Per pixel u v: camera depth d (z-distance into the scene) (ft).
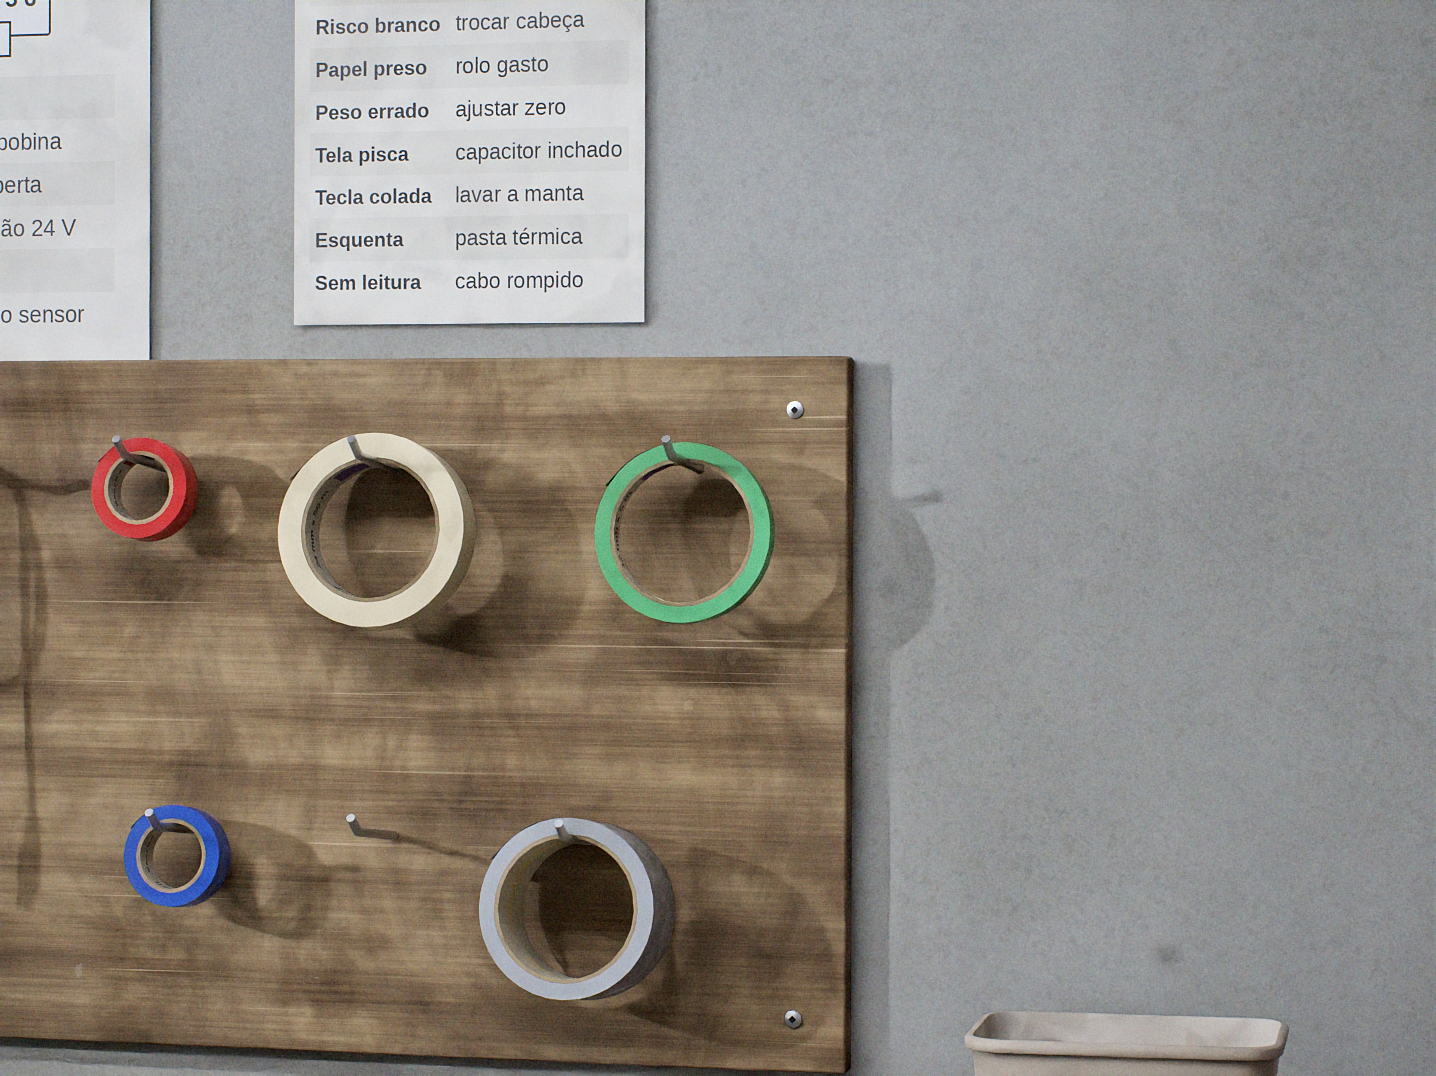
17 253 7.188
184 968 7.088
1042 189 6.718
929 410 6.774
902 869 6.797
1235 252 6.635
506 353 6.969
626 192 6.888
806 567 6.781
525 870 6.822
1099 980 6.711
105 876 7.126
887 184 6.787
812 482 6.777
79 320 7.158
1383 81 6.567
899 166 6.781
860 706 6.812
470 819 6.945
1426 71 6.548
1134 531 6.685
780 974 6.803
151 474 7.092
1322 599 6.605
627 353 6.912
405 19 6.989
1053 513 6.721
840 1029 6.777
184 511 6.949
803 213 6.826
